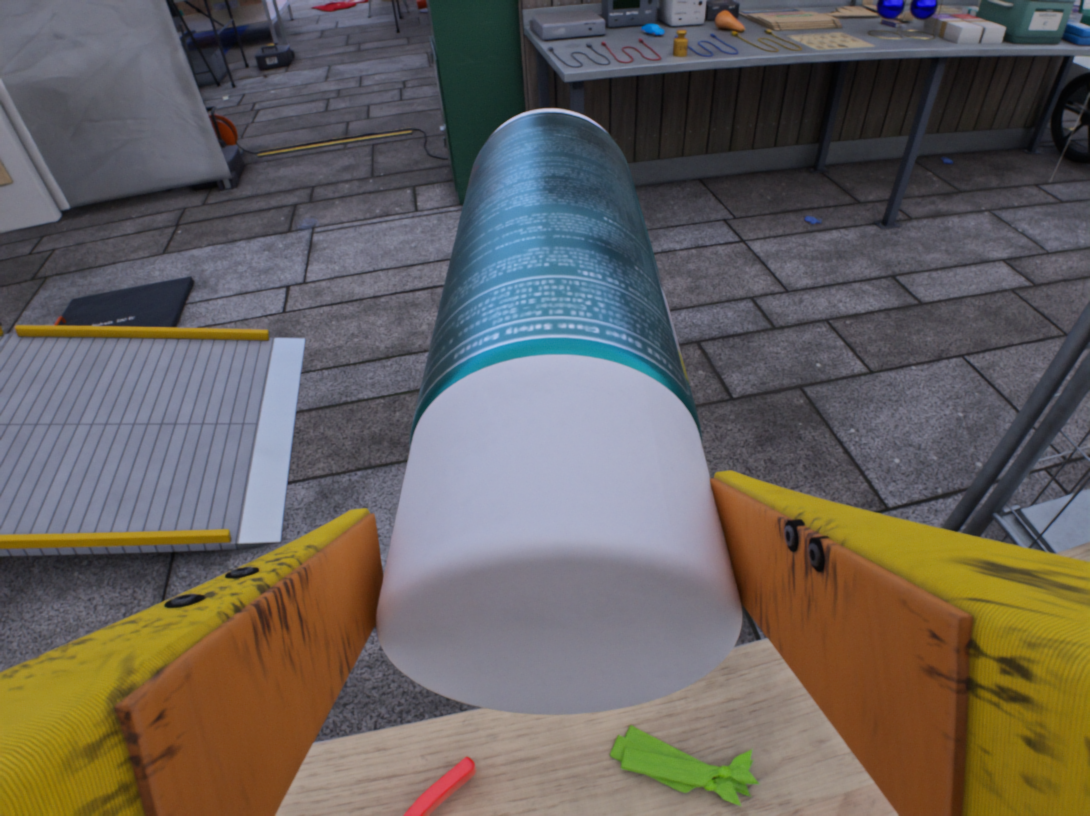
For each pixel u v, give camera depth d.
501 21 2.422
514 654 0.099
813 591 0.068
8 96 1.837
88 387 1.839
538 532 0.081
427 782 0.432
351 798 0.425
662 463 0.096
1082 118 3.024
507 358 0.109
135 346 2.017
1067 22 2.196
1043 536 0.778
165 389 1.903
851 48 2.035
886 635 0.052
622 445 0.094
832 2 2.548
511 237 0.142
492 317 0.120
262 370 2.059
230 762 0.053
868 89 2.886
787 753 0.434
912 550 0.054
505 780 0.432
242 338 2.145
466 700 0.113
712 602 0.089
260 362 2.086
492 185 0.174
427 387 0.121
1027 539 0.796
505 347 0.111
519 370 0.106
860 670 0.058
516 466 0.090
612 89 2.656
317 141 3.644
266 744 0.060
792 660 0.076
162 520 1.562
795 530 0.071
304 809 0.420
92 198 3.086
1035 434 0.738
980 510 0.855
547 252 0.134
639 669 0.104
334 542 0.088
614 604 0.089
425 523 0.091
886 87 2.895
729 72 2.703
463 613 0.090
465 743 0.451
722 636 0.096
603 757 0.440
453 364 0.116
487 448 0.094
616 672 0.105
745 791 0.417
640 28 2.284
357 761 0.444
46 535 1.415
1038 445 0.737
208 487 1.670
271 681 0.063
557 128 0.195
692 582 0.085
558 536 0.080
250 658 0.059
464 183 2.872
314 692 0.073
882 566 0.055
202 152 3.067
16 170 1.952
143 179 3.081
